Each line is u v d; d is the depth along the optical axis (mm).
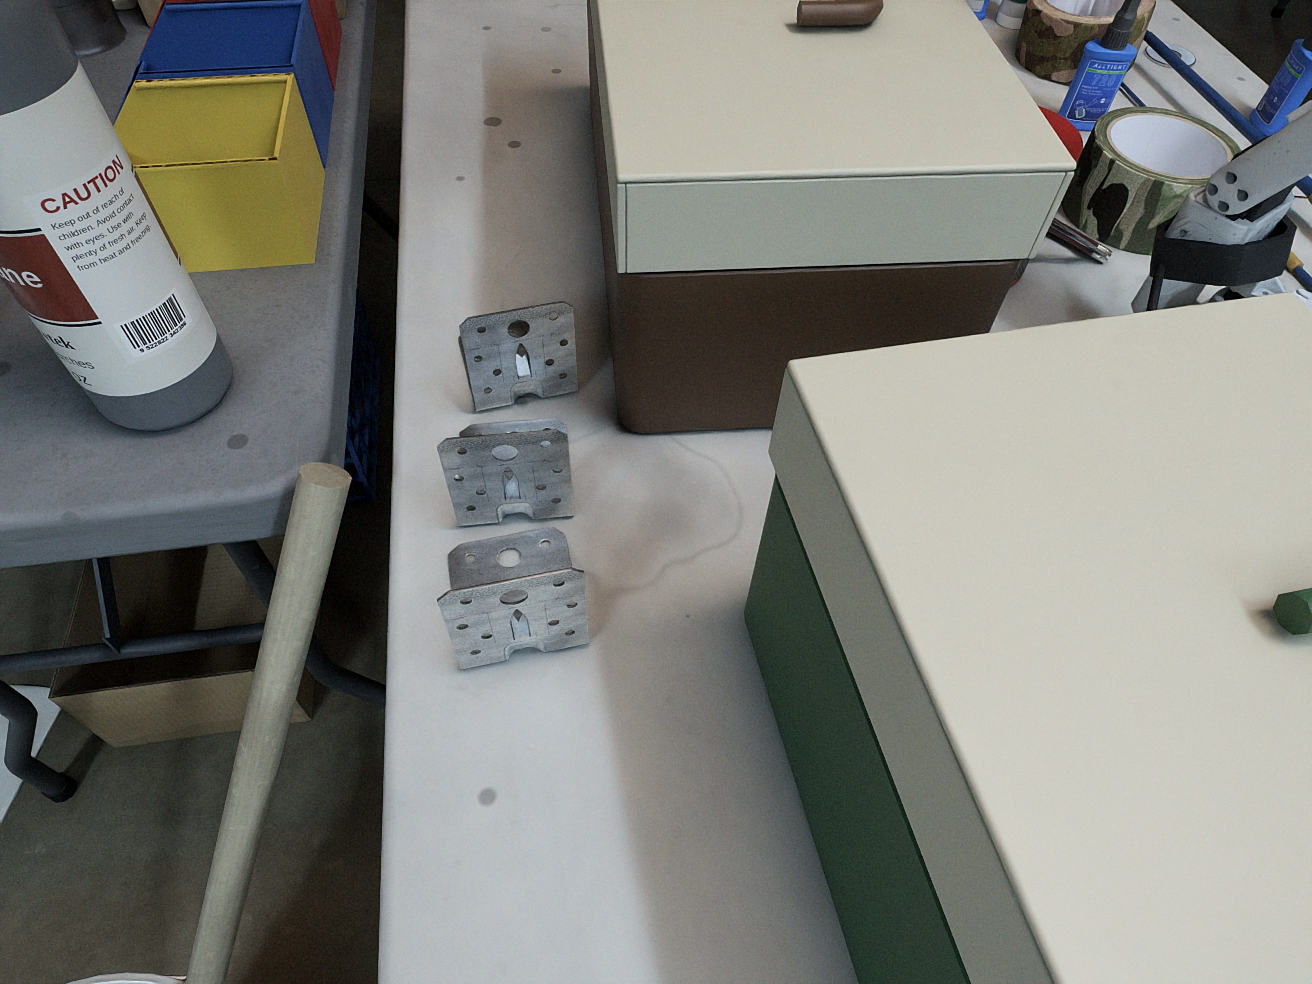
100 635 1100
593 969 324
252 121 588
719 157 361
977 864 207
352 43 749
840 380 284
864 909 298
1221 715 216
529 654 402
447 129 670
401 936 329
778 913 338
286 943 981
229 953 574
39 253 373
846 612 270
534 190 625
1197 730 214
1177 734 213
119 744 1101
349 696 1162
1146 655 226
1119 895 190
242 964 966
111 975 639
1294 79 669
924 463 263
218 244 545
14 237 366
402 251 580
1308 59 655
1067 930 185
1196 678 222
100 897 1003
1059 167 367
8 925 983
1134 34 710
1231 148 586
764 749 378
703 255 387
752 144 368
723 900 340
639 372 443
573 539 442
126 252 395
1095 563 243
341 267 574
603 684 394
